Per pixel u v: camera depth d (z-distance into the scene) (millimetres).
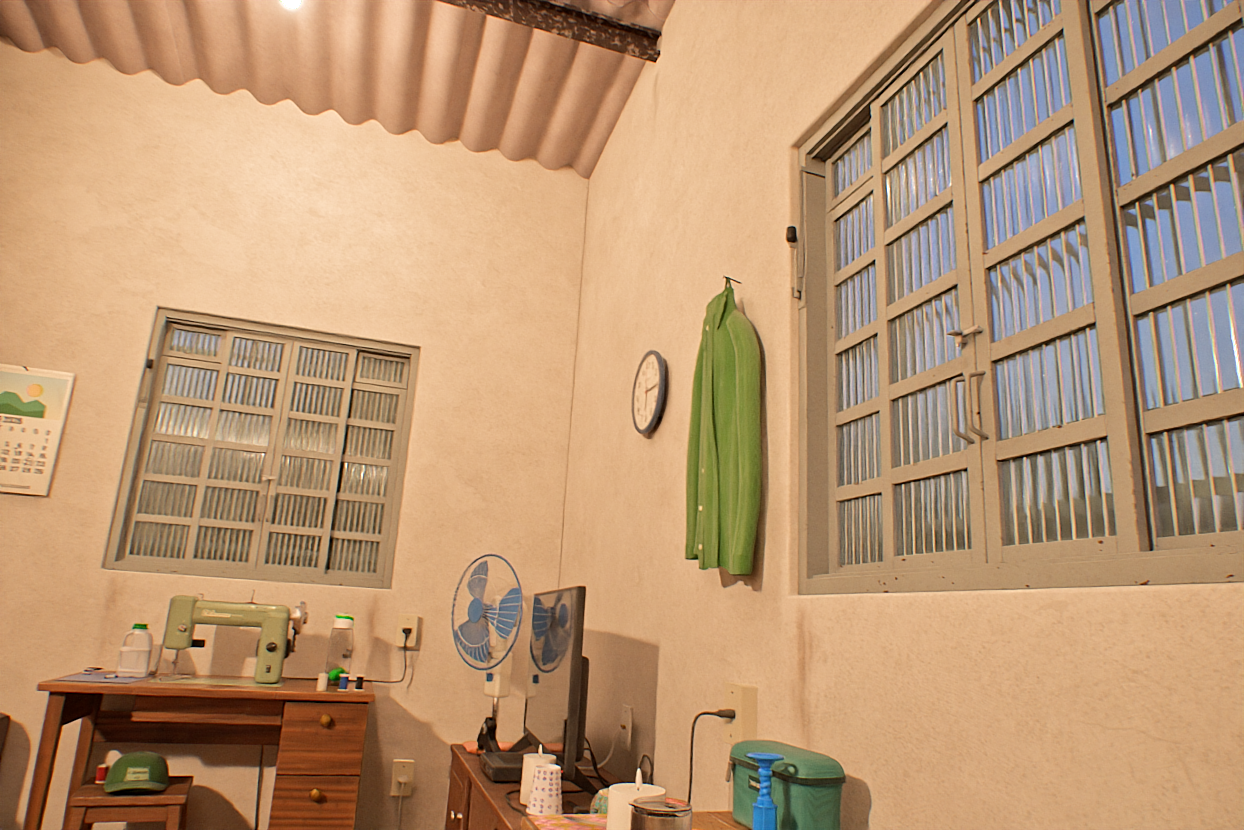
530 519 3252
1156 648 807
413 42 2949
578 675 1802
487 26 2908
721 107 2195
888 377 1380
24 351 2771
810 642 1425
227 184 3135
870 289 1531
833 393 1593
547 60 3015
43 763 2166
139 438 2855
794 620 1486
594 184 3581
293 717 2393
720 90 2219
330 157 3301
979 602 1051
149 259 2977
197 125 3145
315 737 2401
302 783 2362
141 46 3013
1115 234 1003
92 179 2969
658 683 2083
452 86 3154
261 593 2861
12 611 2595
